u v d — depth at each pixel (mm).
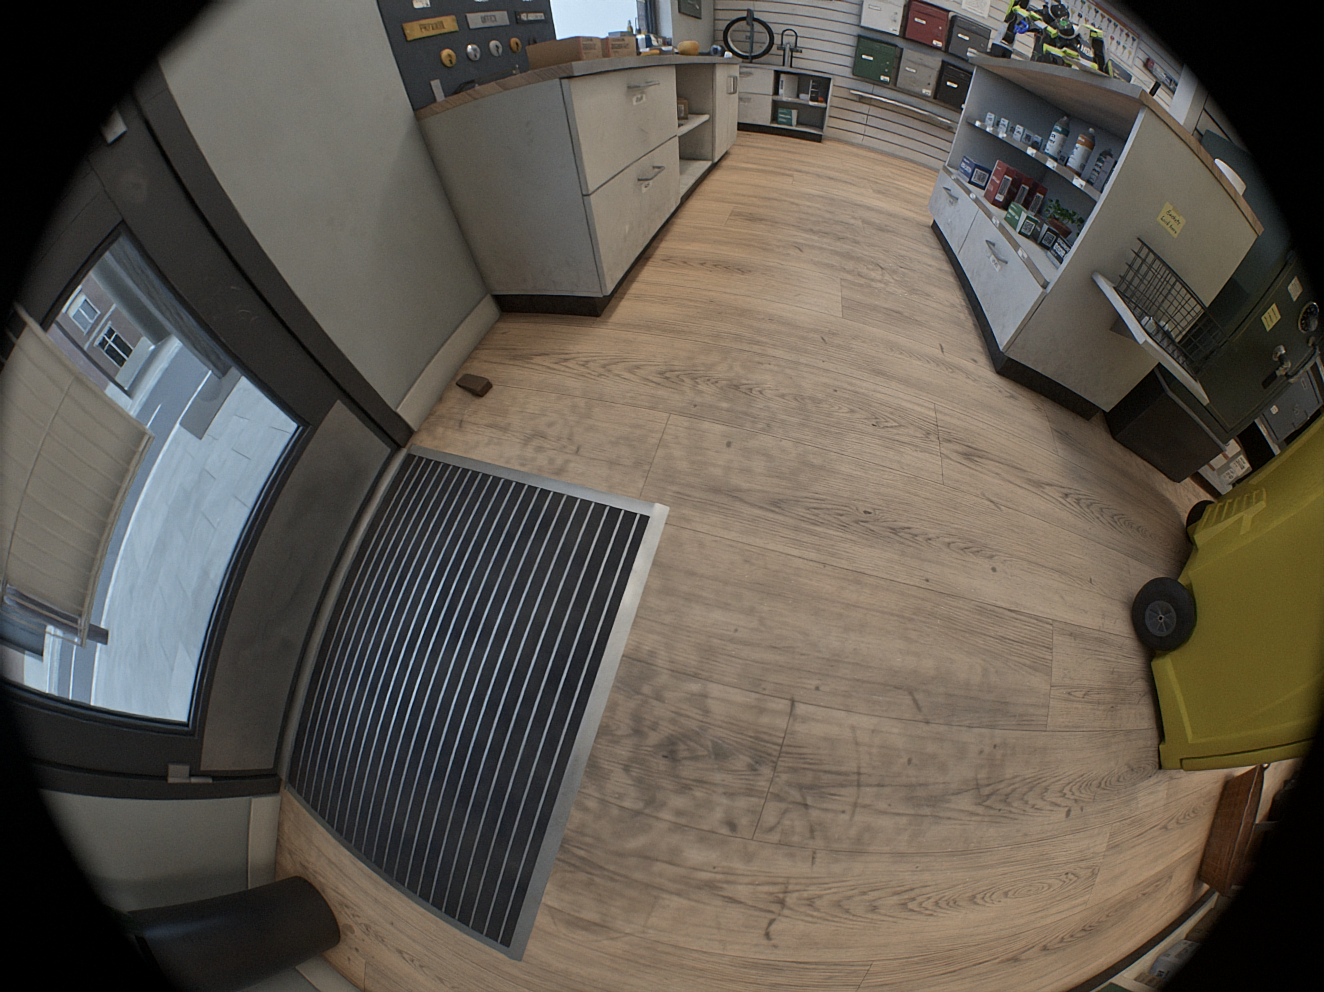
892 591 602
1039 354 677
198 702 299
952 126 1407
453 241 707
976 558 611
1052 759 413
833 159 1722
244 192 206
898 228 1216
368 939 308
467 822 461
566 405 810
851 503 677
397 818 452
